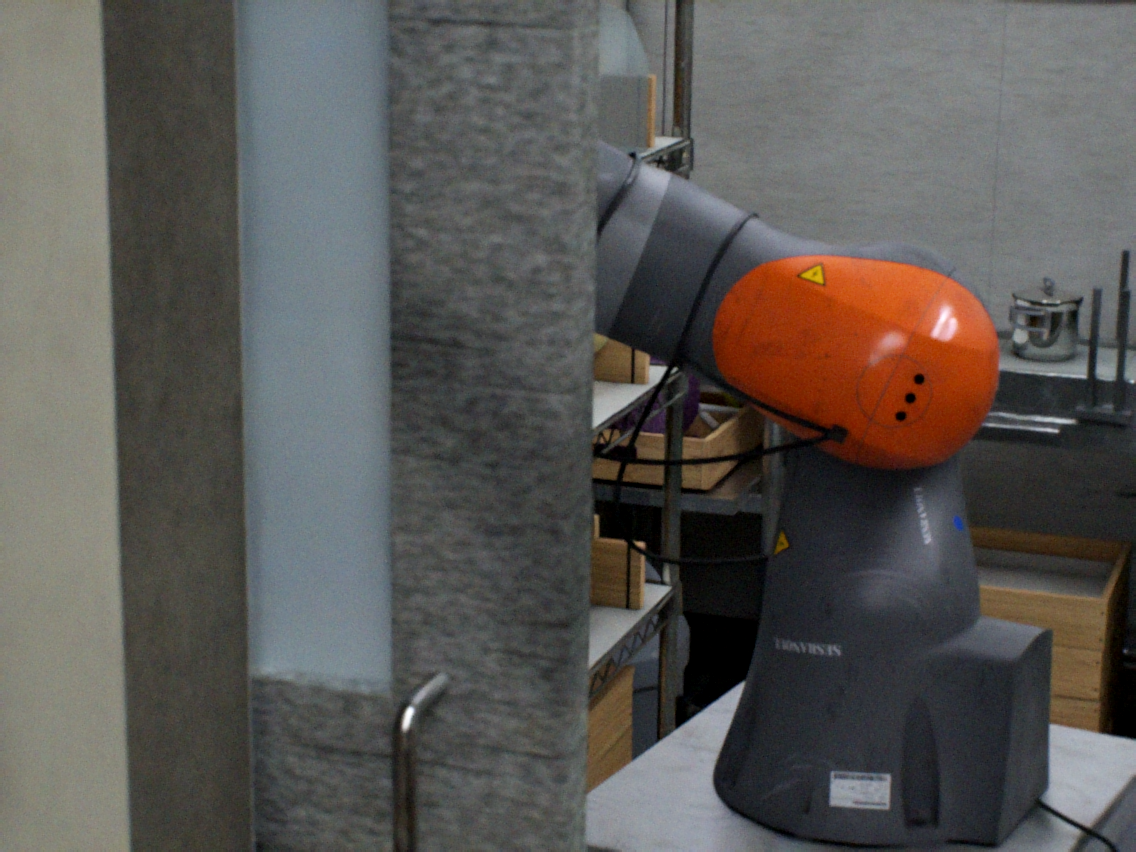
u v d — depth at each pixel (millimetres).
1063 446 3527
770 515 3706
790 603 1850
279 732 1172
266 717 1172
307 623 1167
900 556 1833
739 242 1769
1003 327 4014
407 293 1093
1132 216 3899
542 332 1075
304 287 1125
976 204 3981
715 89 4086
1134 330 3941
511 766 1132
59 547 1024
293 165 1112
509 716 1126
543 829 1134
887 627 1815
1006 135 3937
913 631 1818
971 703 1823
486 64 1054
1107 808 1905
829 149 4043
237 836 1151
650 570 3486
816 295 1737
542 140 1053
